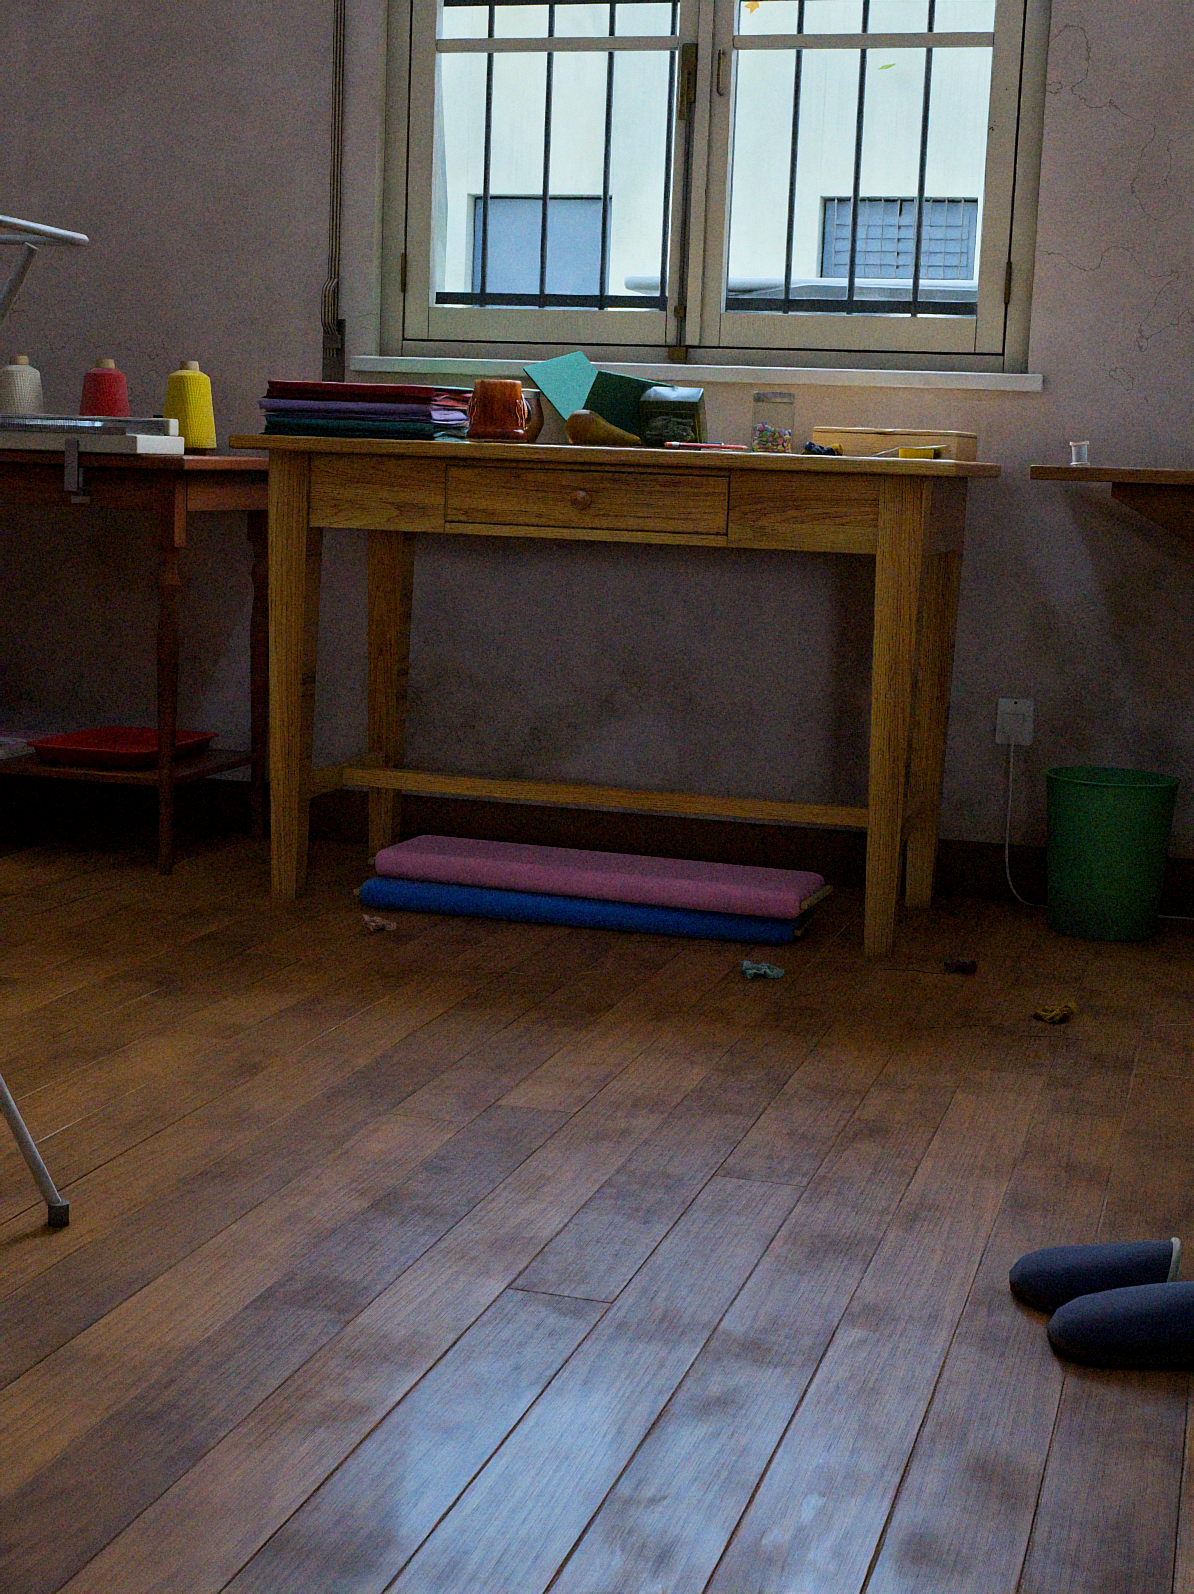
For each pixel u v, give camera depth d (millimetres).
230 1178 2333
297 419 3643
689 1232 2224
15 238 2065
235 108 4227
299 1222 2209
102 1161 2372
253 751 4277
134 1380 1823
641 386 3764
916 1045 2979
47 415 3974
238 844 4274
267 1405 1786
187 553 4370
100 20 4279
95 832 4344
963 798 4015
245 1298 2007
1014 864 3990
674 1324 1986
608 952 3469
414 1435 1742
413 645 4266
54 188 4349
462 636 4236
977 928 3757
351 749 4328
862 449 3719
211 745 4408
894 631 3427
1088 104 3807
